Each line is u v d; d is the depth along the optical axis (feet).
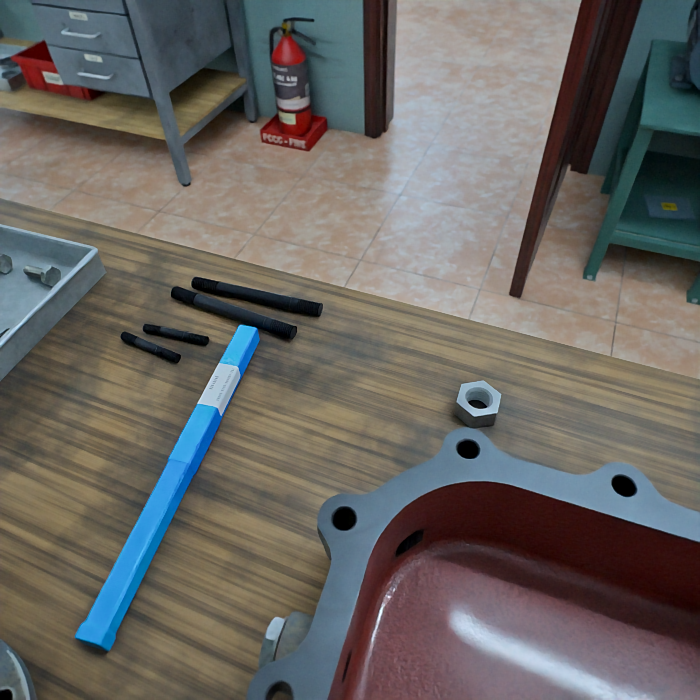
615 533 0.891
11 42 8.836
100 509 1.261
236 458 1.337
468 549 1.060
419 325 1.605
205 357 1.551
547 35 10.013
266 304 1.668
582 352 1.520
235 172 7.340
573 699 0.896
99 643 1.028
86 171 7.471
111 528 1.231
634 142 4.684
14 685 0.991
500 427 1.371
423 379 1.476
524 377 1.470
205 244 6.360
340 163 7.405
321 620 0.772
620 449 1.321
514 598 1.000
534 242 5.066
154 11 6.002
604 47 6.141
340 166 7.357
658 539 0.860
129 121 6.977
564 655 0.938
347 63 7.255
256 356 1.547
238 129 8.098
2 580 1.164
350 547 0.838
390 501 0.884
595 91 6.350
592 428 1.361
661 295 5.592
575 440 1.341
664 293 5.610
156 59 6.028
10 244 1.875
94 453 1.358
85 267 1.709
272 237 6.407
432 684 0.916
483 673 0.924
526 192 6.836
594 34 3.995
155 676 1.038
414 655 0.945
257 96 8.127
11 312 1.679
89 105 7.302
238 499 1.267
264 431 1.385
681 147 6.429
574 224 6.391
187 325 1.634
